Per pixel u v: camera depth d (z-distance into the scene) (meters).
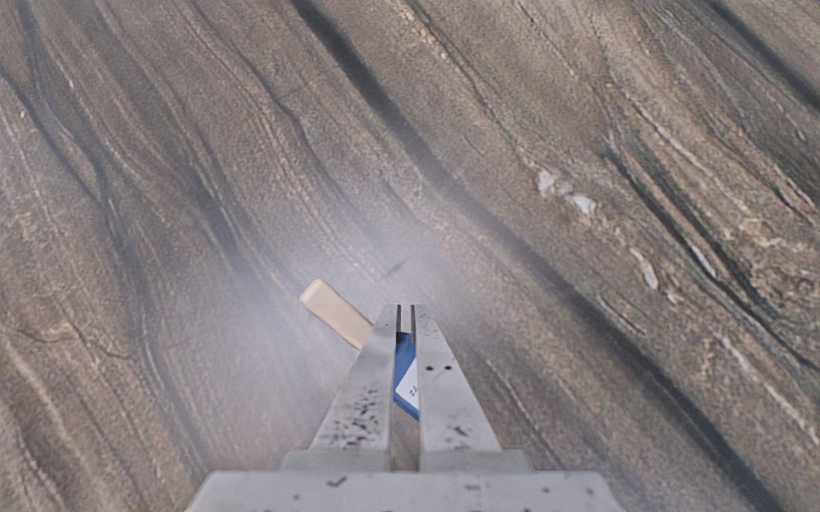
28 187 0.297
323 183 0.285
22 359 0.266
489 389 0.245
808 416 0.231
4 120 0.313
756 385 0.237
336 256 0.271
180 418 0.251
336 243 0.273
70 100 0.314
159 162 0.296
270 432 0.246
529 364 0.247
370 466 0.080
